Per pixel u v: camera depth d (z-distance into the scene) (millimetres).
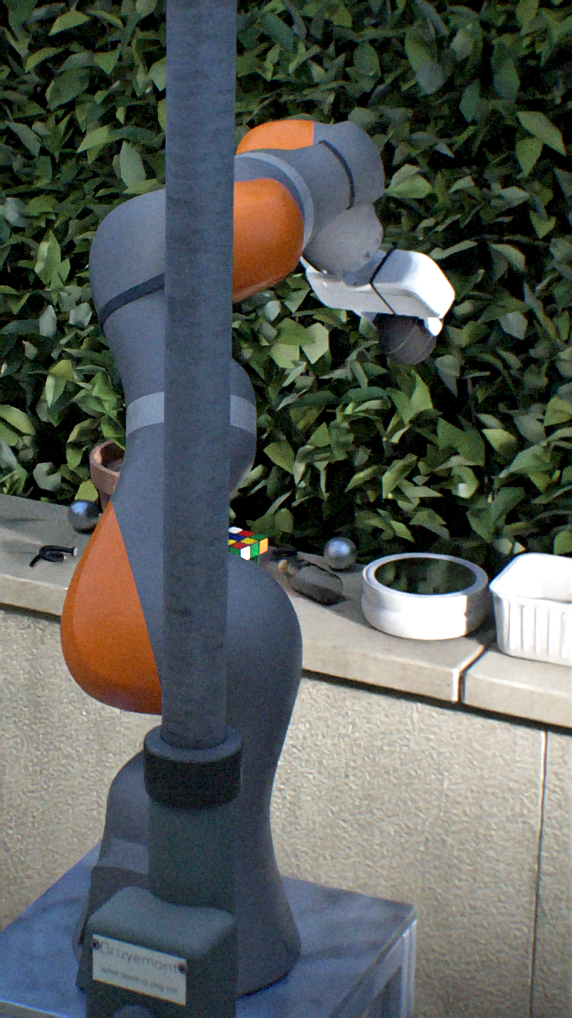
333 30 3688
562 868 3416
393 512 4035
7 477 4160
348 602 3573
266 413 3982
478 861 3472
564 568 3481
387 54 3641
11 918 3872
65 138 4022
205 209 1760
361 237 3381
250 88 3768
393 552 3871
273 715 2858
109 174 3938
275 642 2832
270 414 3979
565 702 3314
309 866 3600
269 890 2938
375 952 2994
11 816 3820
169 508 1835
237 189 2978
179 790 1880
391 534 3908
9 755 3791
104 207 3924
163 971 1876
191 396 1800
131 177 3886
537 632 3374
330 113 3696
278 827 3606
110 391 3568
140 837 2895
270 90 3937
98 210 3925
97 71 3999
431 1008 3570
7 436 4180
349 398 3882
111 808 2932
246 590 2830
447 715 3434
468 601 3446
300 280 3896
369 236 3389
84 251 4167
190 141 1746
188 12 1721
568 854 3406
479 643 3449
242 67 3702
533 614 3369
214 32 1724
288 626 2848
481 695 3367
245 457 2918
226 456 1825
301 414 3911
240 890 2905
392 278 3408
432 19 3599
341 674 3457
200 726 1876
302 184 3177
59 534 3803
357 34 3707
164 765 1879
